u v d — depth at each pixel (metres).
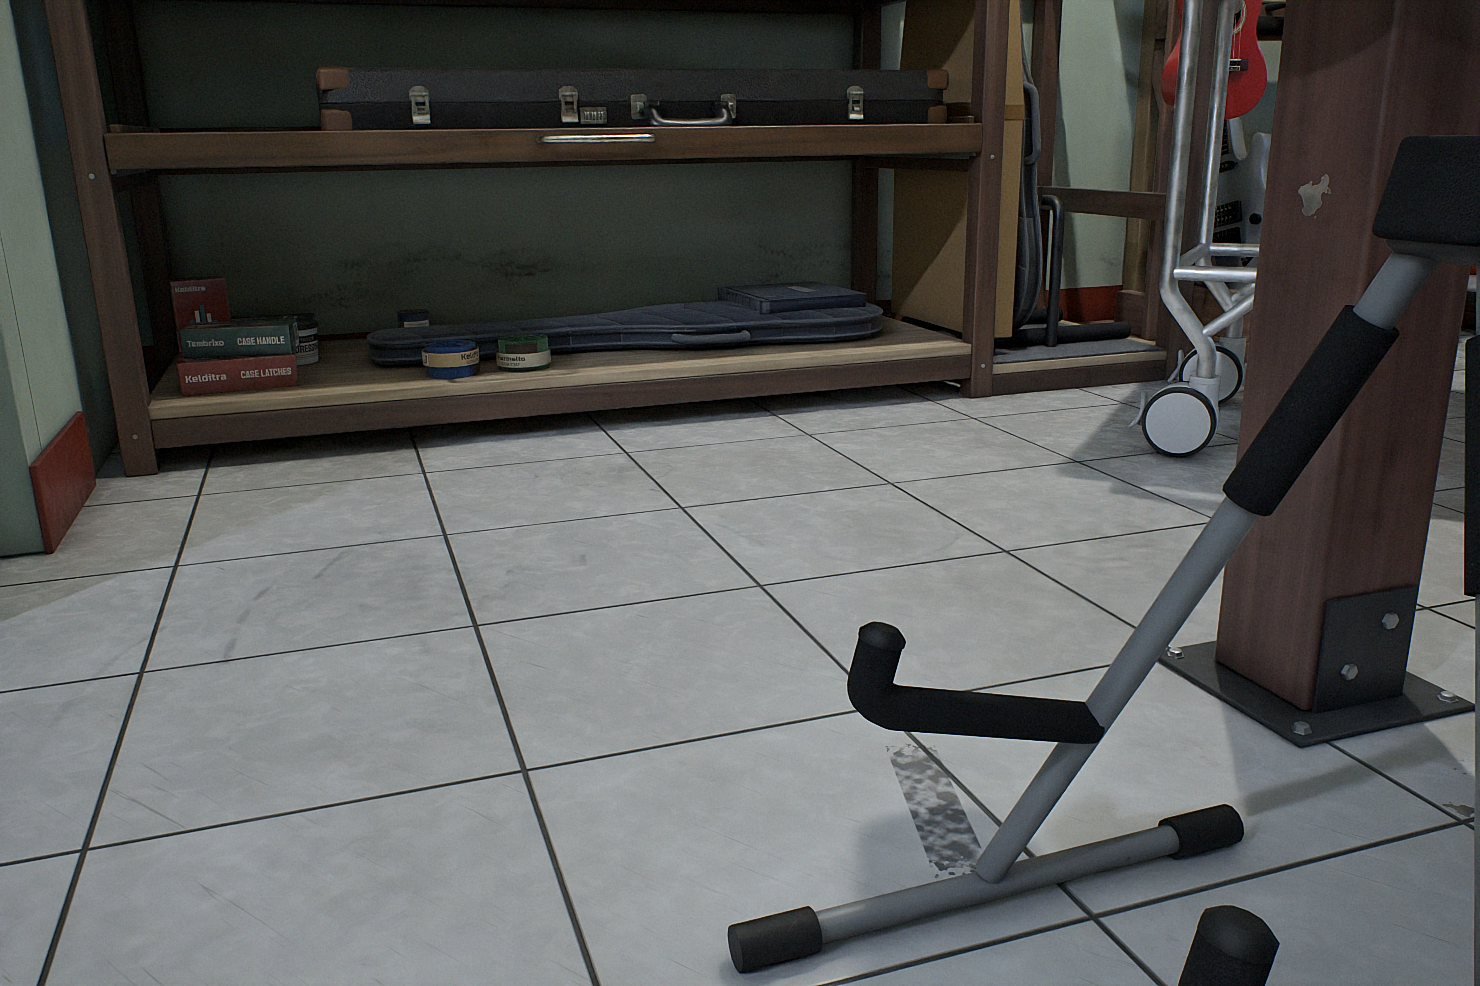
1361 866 0.787
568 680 1.074
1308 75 0.904
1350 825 0.834
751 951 0.685
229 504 1.609
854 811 0.860
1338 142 0.884
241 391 1.839
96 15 2.042
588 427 2.009
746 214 2.518
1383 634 0.981
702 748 0.951
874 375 2.110
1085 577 1.303
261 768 0.930
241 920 0.748
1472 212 0.479
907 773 0.910
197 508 1.594
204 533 1.491
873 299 2.613
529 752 0.949
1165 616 0.630
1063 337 2.354
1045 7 2.563
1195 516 1.503
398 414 1.854
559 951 0.716
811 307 2.205
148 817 0.865
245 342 1.848
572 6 2.254
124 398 1.716
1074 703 0.672
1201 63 2.154
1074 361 2.243
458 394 1.878
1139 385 2.278
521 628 1.189
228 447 1.911
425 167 2.245
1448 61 0.851
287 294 2.262
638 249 2.462
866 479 1.684
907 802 0.868
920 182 2.391
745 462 1.780
